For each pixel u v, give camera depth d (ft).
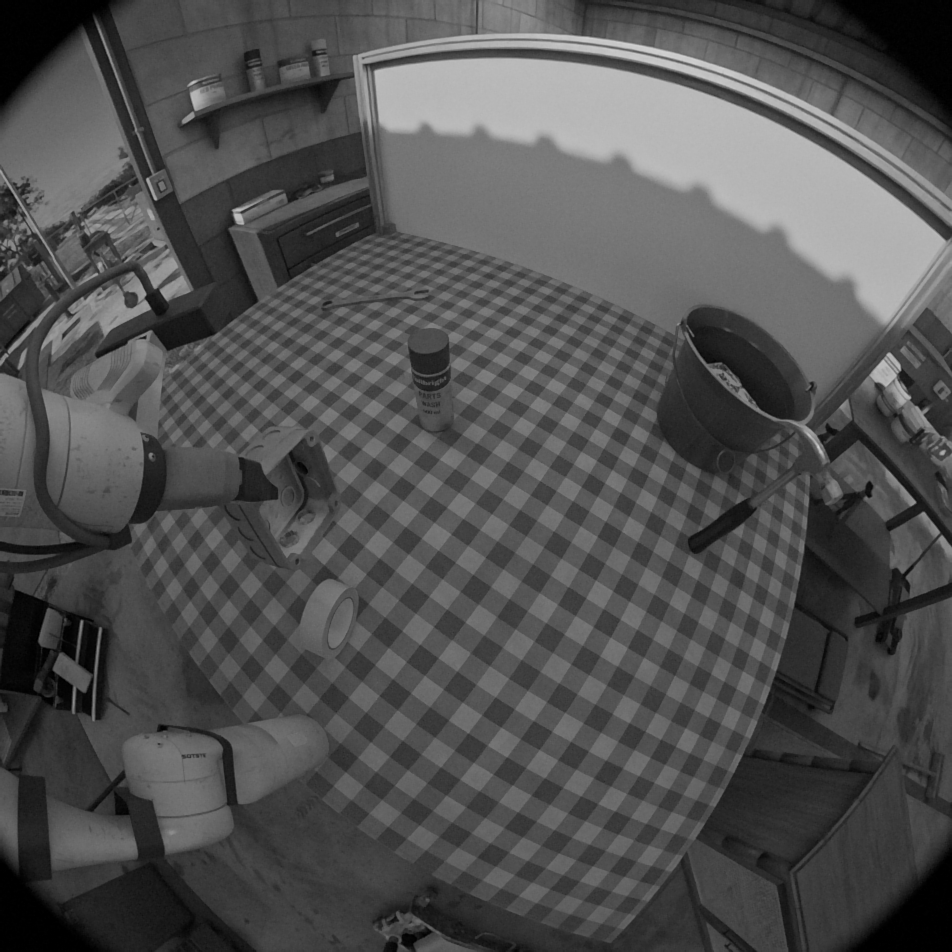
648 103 1.354
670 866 0.956
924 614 3.364
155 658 3.433
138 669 3.296
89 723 2.620
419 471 2.091
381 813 1.193
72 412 0.316
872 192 0.777
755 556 1.829
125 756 0.434
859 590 3.268
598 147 1.870
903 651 3.122
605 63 1.224
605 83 1.371
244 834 2.409
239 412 2.321
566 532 1.921
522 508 1.987
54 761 1.987
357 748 1.359
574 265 2.925
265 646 1.572
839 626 3.651
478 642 1.641
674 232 2.103
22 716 1.906
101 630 3.263
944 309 3.250
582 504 2.003
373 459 2.127
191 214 2.827
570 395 2.397
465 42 1.387
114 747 2.564
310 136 3.315
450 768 1.333
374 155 2.809
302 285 3.163
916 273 0.854
